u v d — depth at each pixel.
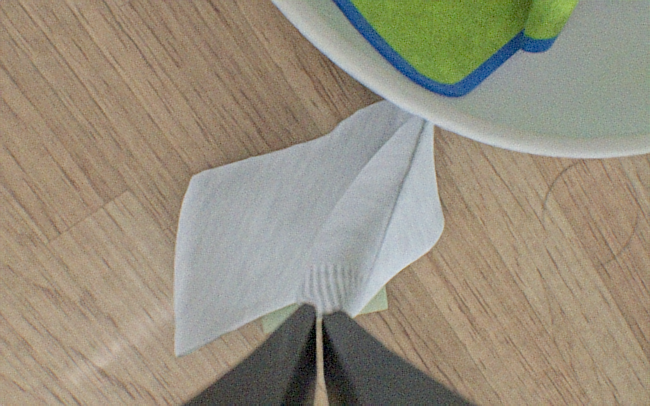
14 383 0.147
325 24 0.097
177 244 0.140
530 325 0.181
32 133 0.142
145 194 0.150
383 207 0.114
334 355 0.070
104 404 0.153
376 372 0.057
